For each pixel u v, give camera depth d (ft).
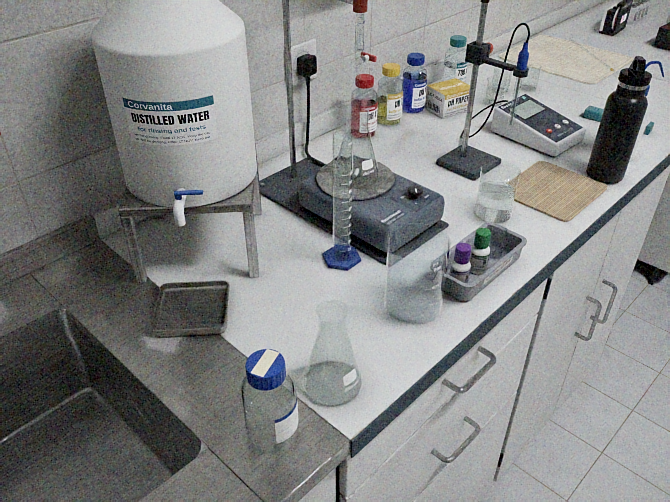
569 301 4.500
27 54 2.970
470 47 3.879
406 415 3.113
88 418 3.413
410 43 5.096
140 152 2.920
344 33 4.484
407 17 4.925
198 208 3.097
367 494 3.190
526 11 6.251
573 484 5.610
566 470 5.722
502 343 3.761
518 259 3.520
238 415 2.671
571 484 5.610
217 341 3.016
